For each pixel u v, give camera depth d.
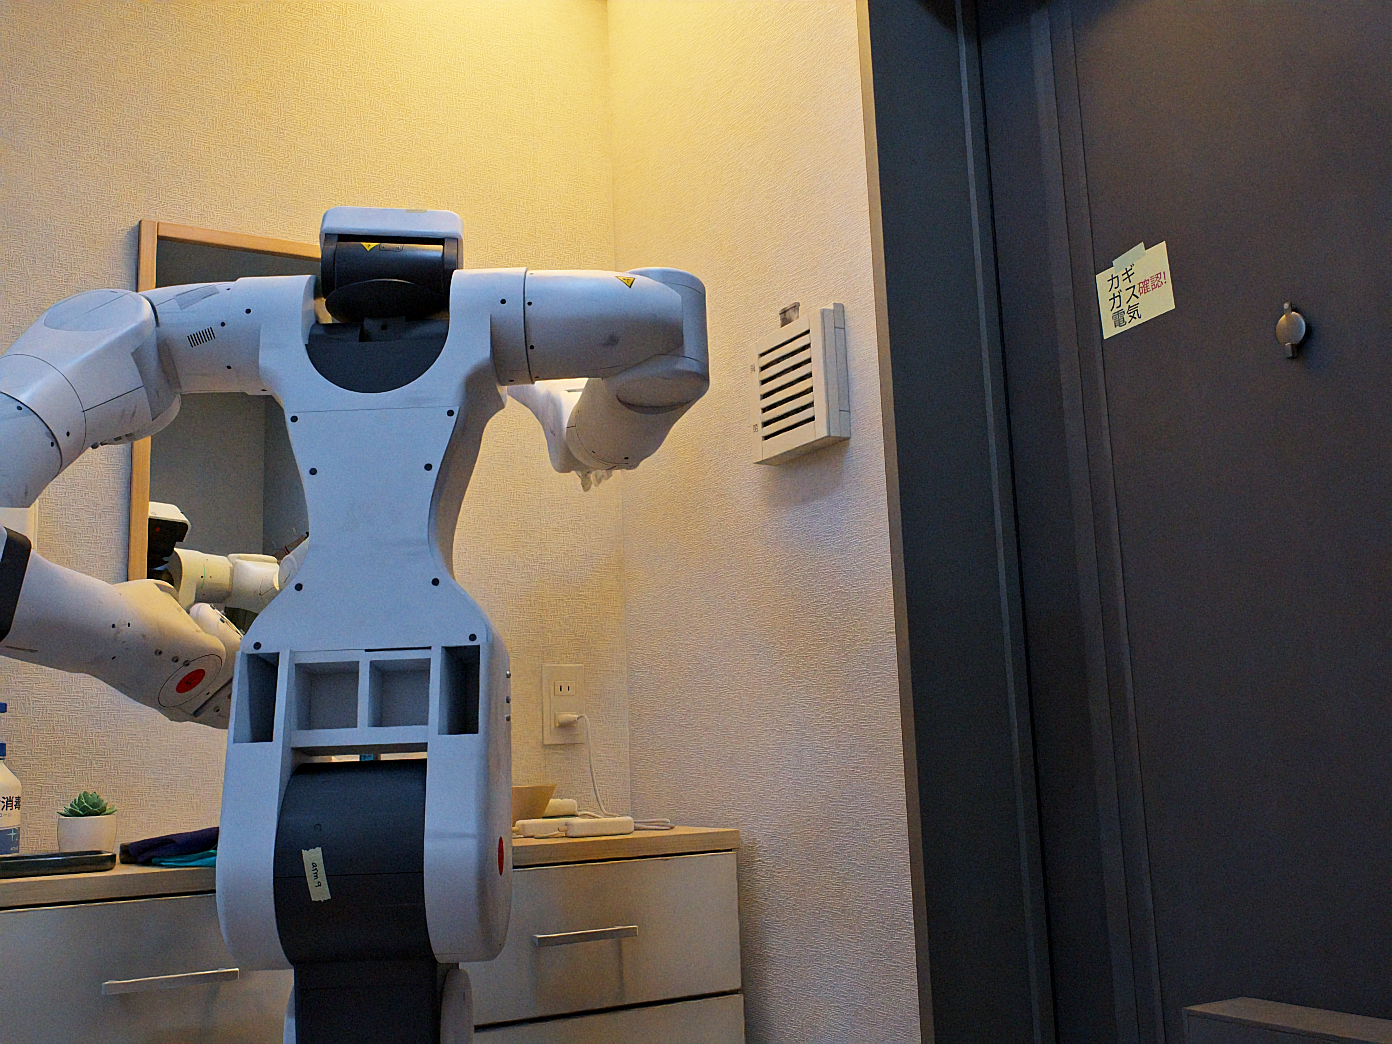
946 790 1.517
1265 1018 1.208
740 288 1.902
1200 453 1.390
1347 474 1.245
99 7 1.919
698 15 2.051
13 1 1.863
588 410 1.305
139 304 1.147
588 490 2.008
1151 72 1.473
